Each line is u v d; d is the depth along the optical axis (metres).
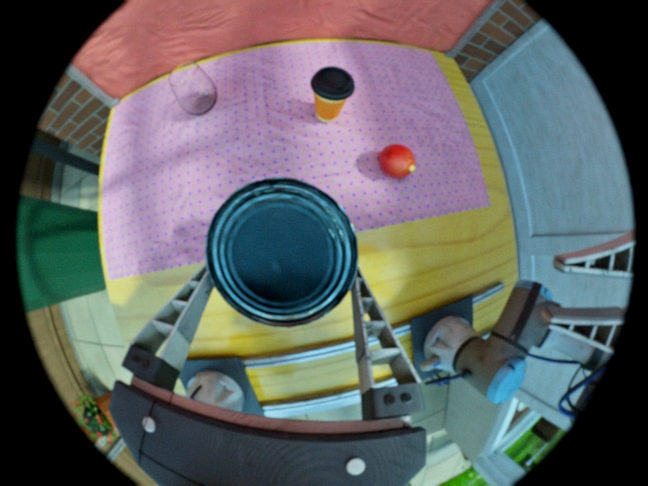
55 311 0.751
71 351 0.797
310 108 0.396
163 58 0.298
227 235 0.103
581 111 0.219
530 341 0.203
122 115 0.339
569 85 0.214
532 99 0.425
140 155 0.350
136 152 0.348
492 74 0.557
